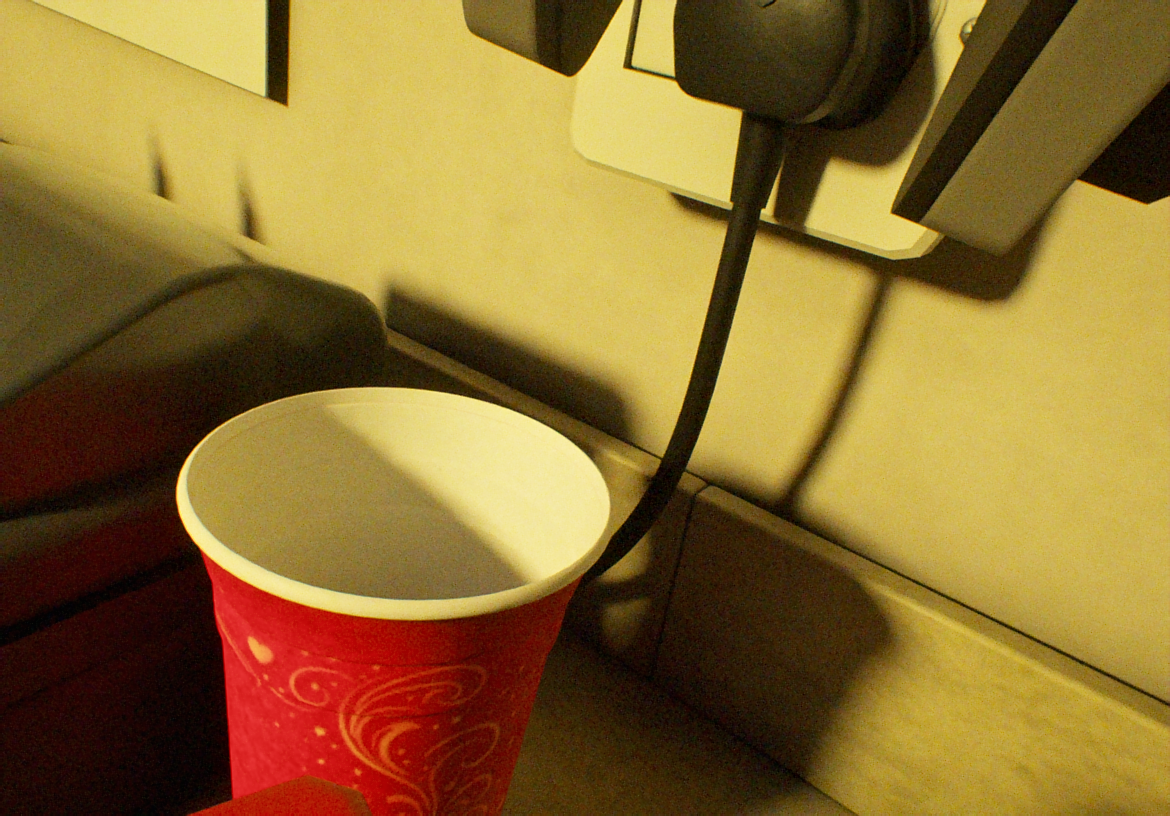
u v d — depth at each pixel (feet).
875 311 0.812
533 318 1.040
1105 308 0.714
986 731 0.792
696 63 0.610
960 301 0.771
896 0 0.596
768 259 0.858
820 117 0.587
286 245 1.260
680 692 0.975
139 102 1.365
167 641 0.696
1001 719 0.782
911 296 0.792
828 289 0.832
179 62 1.289
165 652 0.694
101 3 1.302
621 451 0.957
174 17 1.222
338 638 0.499
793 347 0.865
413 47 1.044
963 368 0.782
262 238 1.285
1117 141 0.167
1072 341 0.732
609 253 0.958
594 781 0.870
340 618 0.488
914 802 0.848
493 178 1.024
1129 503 0.738
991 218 0.175
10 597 0.578
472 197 1.048
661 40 0.730
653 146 0.749
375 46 1.076
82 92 1.439
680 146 0.735
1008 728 0.780
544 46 0.190
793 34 0.570
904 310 0.798
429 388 1.085
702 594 0.927
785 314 0.861
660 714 0.960
